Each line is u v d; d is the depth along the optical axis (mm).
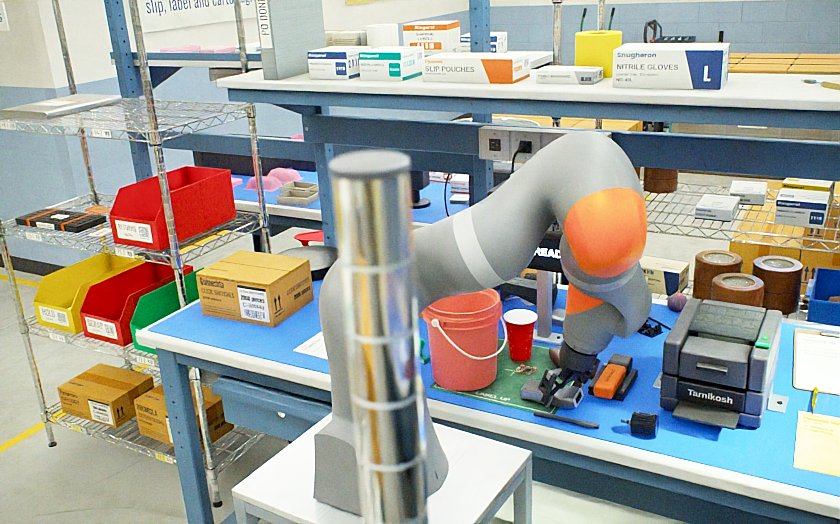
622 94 1783
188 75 5371
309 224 3186
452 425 1816
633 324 1506
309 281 2328
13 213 5109
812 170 1914
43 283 3067
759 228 4250
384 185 249
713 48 1752
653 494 2427
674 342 1643
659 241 5162
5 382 3836
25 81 4620
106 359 4007
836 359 1861
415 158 2796
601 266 1205
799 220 2300
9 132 4852
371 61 2145
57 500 2951
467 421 1741
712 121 1728
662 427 1645
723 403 1631
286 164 3758
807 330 2006
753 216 4437
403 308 266
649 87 1814
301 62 2353
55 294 3120
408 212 260
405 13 7683
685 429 1634
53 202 4868
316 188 3320
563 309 2138
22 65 4586
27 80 4609
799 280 2556
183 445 2338
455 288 1307
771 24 7836
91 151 4777
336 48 2276
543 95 1874
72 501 2941
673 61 1773
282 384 2048
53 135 4658
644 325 2066
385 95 2107
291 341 2111
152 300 2869
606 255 1178
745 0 7877
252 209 3258
